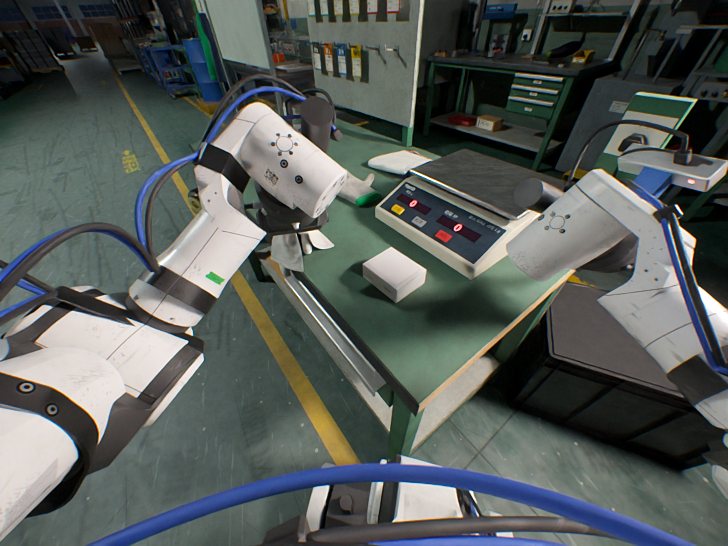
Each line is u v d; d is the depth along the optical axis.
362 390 1.049
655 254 0.238
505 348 1.055
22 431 0.139
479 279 0.551
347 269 0.588
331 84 1.266
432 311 0.498
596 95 2.233
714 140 1.857
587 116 2.335
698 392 0.223
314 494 0.828
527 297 0.512
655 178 0.321
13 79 8.474
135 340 0.244
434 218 0.605
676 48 2.033
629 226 0.250
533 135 2.964
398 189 0.690
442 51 3.356
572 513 0.060
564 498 0.062
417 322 0.482
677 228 0.215
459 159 0.717
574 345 0.905
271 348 1.425
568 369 0.903
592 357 0.872
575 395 0.972
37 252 0.147
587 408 0.991
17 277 0.142
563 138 2.865
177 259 0.265
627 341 0.908
